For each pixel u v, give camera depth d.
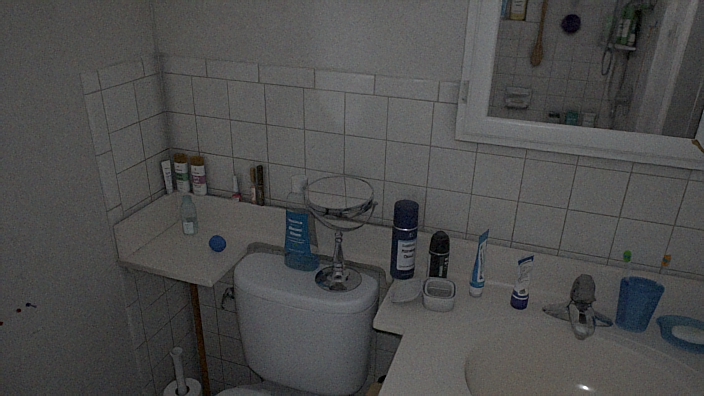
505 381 1.235
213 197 1.600
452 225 1.392
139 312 1.593
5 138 1.106
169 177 1.593
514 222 1.332
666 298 1.257
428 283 1.323
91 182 1.345
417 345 1.171
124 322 1.549
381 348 1.638
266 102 1.432
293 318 1.378
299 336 1.399
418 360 1.129
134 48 1.411
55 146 1.226
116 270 1.482
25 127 1.145
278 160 1.493
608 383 1.206
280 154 1.483
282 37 1.351
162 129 1.558
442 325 1.235
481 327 1.236
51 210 1.244
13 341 1.204
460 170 1.325
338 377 1.437
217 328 1.850
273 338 1.435
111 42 1.333
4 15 1.062
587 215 1.263
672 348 1.178
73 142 1.272
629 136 1.070
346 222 1.474
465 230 1.385
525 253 1.338
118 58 1.363
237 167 1.550
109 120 1.358
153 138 1.527
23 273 1.200
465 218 1.371
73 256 1.329
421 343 1.177
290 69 1.371
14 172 1.138
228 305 1.787
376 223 1.467
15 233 1.164
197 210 1.637
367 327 1.392
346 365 1.418
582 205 1.258
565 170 1.239
